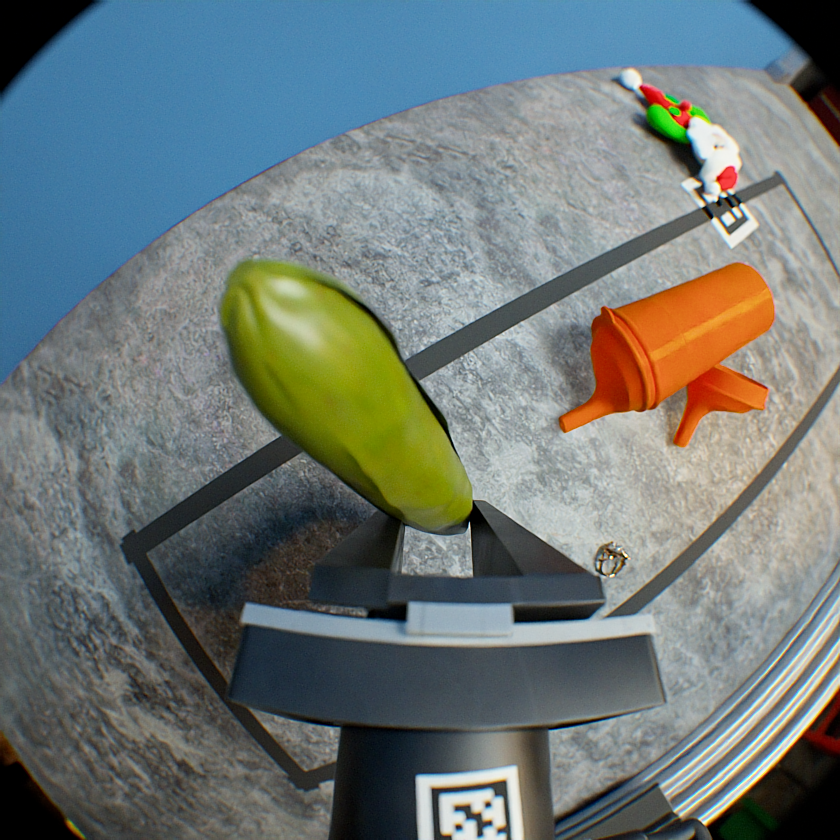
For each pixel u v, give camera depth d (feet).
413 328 0.836
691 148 0.950
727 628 0.802
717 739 0.676
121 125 0.476
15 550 0.729
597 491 0.821
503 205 0.877
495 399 0.829
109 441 0.780
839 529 0.849
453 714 0.200
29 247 0.538
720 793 0.680
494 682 0.216
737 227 0.923
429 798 0.166
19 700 0.666
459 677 0.219
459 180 0.879
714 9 0.648
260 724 0.732
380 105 0.838
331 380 0.208
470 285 0.851
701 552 0.818
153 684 0.725
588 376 0.844
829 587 0.796
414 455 0.307
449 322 0.840
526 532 0.405
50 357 0.789
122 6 0.254
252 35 0.464
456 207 0.870
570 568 0.291
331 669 0.219
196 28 0.383
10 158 0.340
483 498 0.809
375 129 0.887
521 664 0.226
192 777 0.697
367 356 0.222
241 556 0.774
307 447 0.252
